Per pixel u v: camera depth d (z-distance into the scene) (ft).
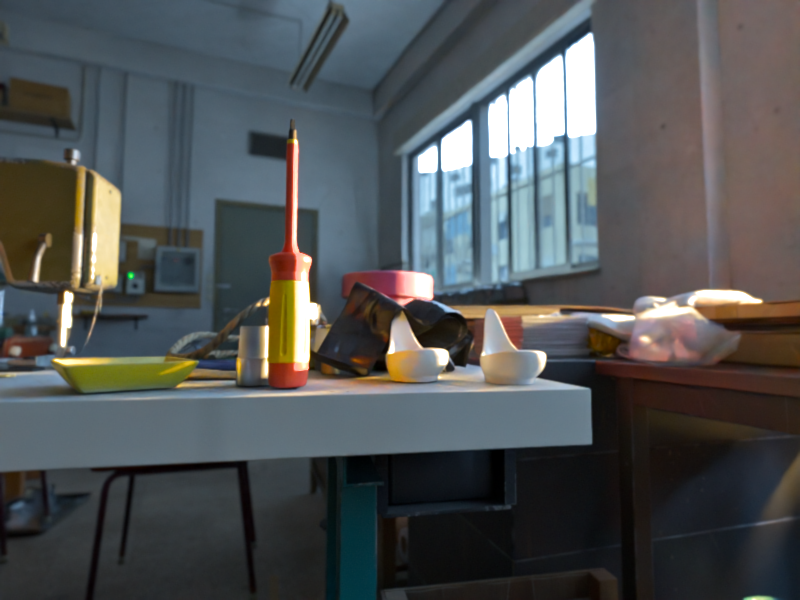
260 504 7.563
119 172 16.018
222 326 17.022
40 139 15.183
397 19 15.103
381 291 2.340
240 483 4.901
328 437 1.095
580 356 2.644
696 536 2.615
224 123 17.490
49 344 6.924
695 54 7.221
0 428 0.974
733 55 7.176
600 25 9.499
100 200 2.035
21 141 14.978
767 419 1.716
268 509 7.351
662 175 7.651
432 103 15.133
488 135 13.842
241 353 1.263
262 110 18.080
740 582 2.683
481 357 1.374
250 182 17.729
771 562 2.759
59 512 7.202
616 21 9.148
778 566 2.773
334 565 1.975
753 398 1.765
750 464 2.763
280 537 6.352
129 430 1.019
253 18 15.068
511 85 12.389
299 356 1.199
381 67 17.847
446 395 1.154
